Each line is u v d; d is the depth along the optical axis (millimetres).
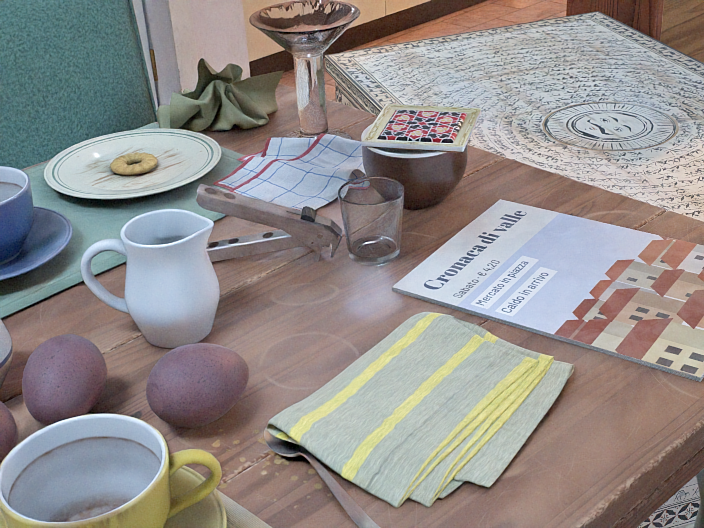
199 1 2946
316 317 906
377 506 699
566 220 1028
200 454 640
